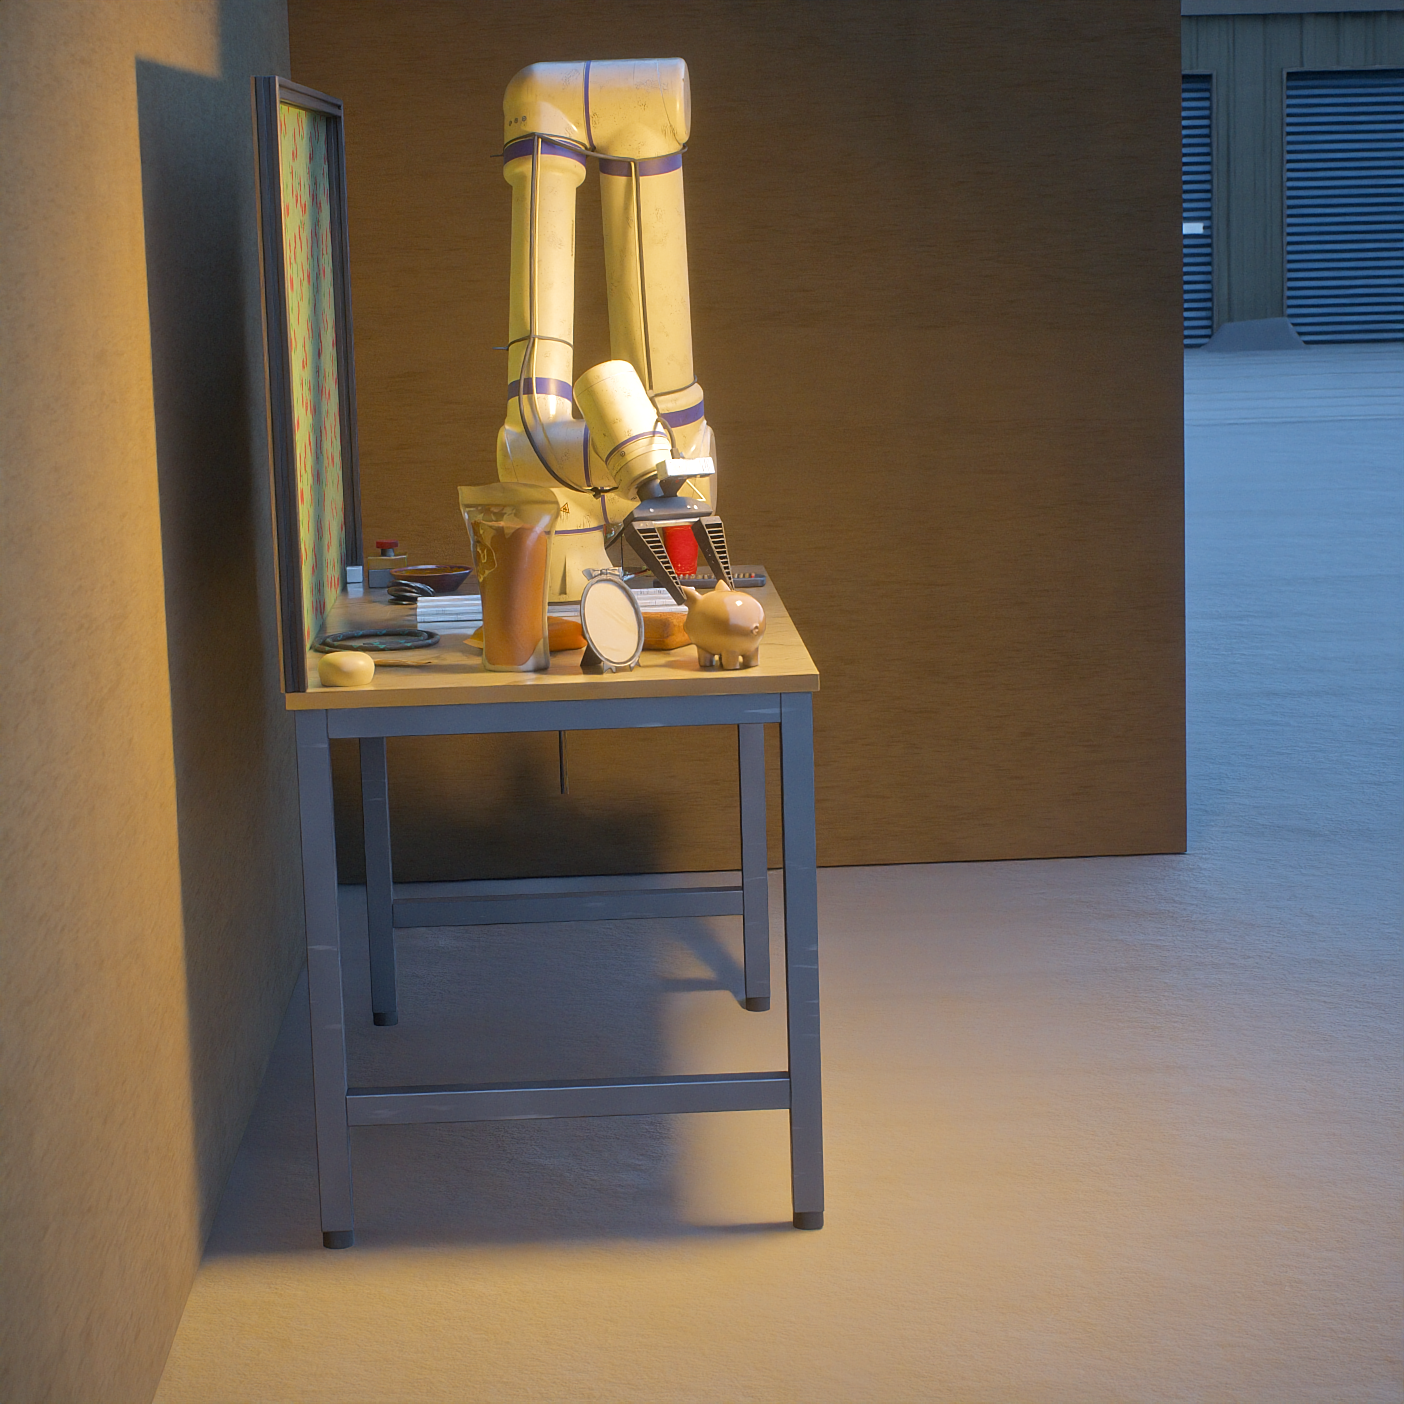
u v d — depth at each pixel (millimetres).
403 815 6992
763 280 6836
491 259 6807
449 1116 4584
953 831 7045
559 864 7023
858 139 6796
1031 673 6995
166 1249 4207
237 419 5454
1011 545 6948
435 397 6849
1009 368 6887
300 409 4873
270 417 4404
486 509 6892
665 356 5049
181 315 4728
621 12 6735
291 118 4889
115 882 3882
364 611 5302
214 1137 4771
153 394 4387
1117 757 7033
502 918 5807
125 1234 3855
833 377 6875
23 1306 3166
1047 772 7032
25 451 3358
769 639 4840
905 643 6974
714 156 6790
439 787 6985
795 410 6883
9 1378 3077
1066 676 6999
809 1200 4625
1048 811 7046
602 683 4482
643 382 5063
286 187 4762
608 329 6840
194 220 4930
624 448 4648
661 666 4604
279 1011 5807
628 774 6997
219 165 5307
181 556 4632
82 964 3611
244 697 5411
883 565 6944
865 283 6846
